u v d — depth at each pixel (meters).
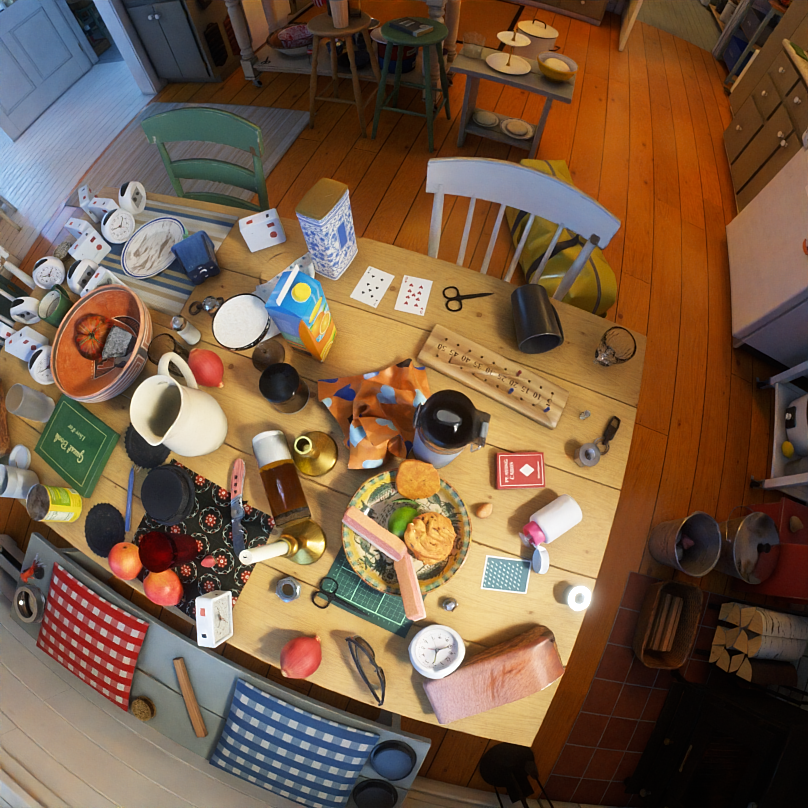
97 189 1.959
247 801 0.768
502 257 1.745
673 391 1.561
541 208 0.795
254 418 0.763
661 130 2.084
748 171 1.687
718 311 1.678
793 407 1.312
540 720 0.593
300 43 1.889
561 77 1.389
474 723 0.596
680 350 1.616
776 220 1.288
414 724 1.212
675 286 1.714
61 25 1.994
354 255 0.861
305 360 0.796
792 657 0.925
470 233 1.783
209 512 0.711
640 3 1.942
